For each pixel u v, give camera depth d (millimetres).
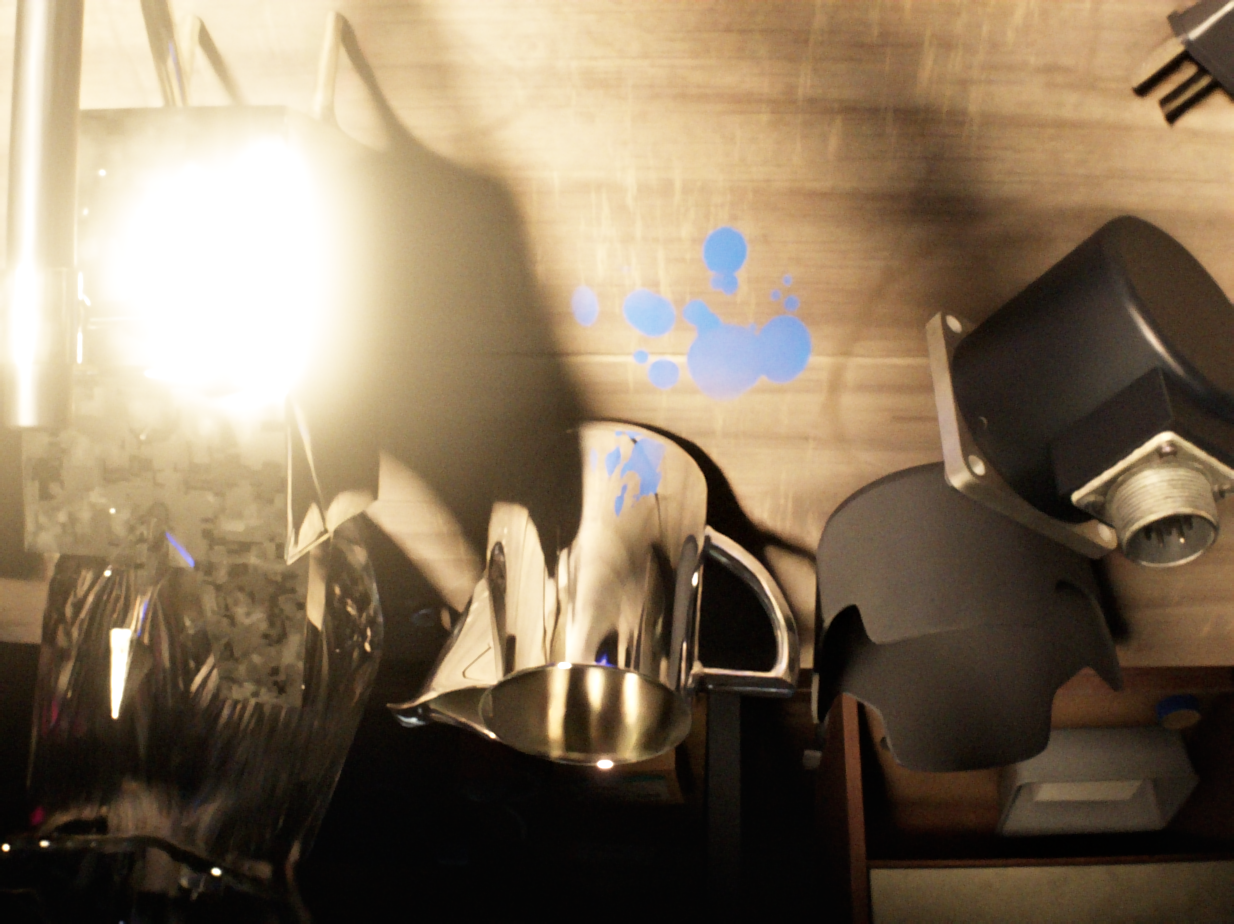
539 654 375
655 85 335
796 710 2168
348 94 341
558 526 399
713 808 1593
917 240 370
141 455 262
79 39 207
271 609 333
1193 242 363
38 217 204
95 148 256
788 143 347
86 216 258
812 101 336
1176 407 310
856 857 1592
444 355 419
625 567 390
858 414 429
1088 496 326
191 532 263
